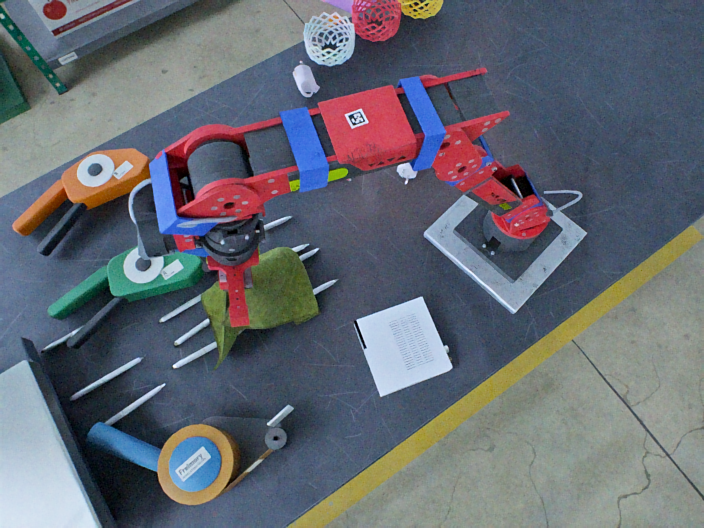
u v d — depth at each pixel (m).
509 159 0.937
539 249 0.836
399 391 0.782
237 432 0.756
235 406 0.772
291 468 0.741
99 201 0.885
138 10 1.988
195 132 0.425
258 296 0.699
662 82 1.007
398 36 1.044
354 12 1.026
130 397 0.776
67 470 0.652
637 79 1.009
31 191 0.906
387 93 0.450
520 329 0.819
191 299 0.834
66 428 0.697
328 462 0.744
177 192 0.448
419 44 1.037
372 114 0.441
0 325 0.815
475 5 1.078
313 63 1.016
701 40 1.050
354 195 0.907
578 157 0.940
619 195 0.911
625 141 0.954
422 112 0.438
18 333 0.811
